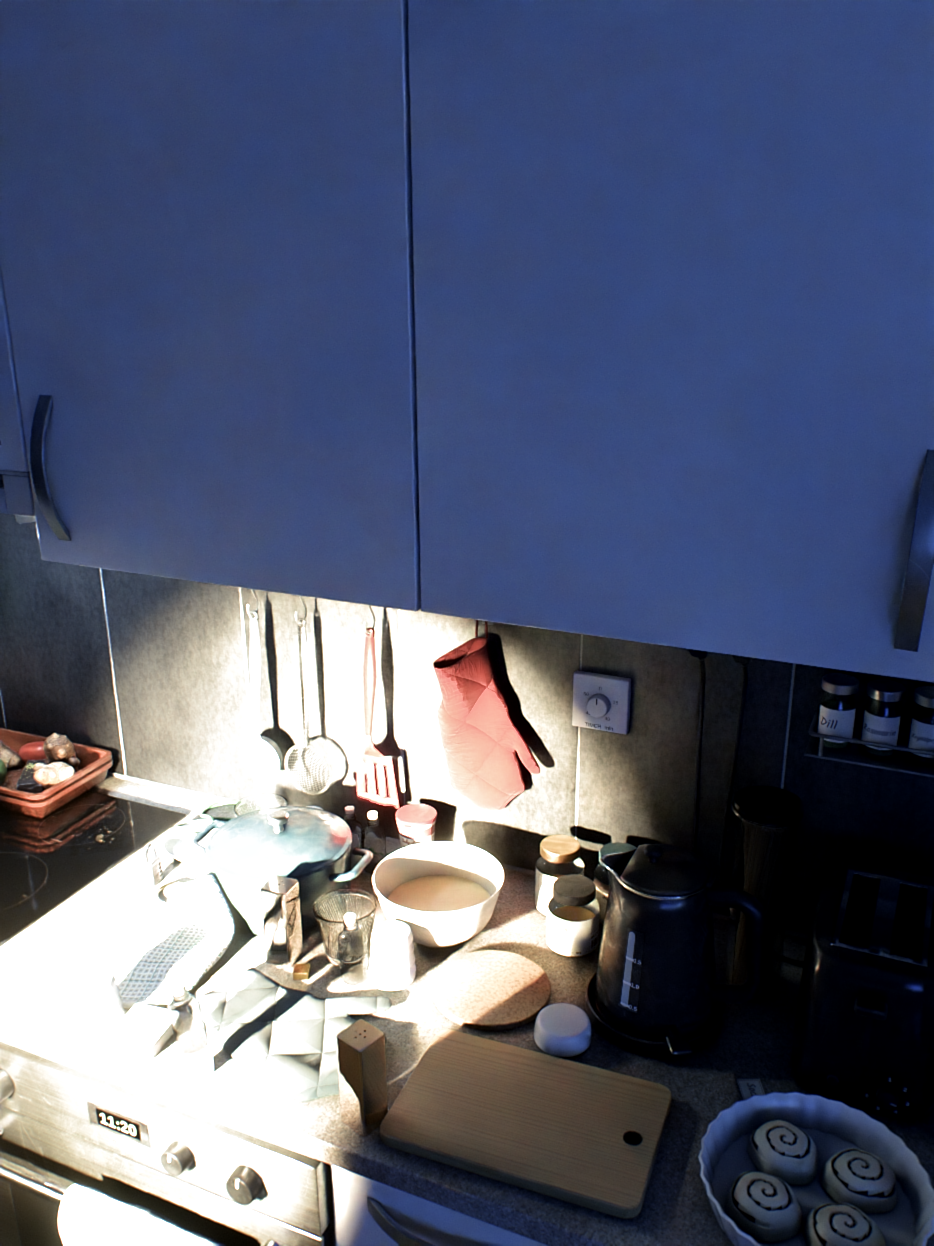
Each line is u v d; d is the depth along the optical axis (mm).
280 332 1248
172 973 1468
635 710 1577
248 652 1848
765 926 1308
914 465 1009
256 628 1765
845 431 1025
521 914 1631
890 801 1460
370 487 1261
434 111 1096
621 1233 1095
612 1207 1111
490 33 1050
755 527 1088
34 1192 1385
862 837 1492
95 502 1444
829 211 974
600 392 1113
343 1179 1253
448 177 1111
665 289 1055
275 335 1252
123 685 1996
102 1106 1370
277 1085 1287
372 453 1246
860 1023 1212
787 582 1092
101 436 1406
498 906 1652
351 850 1657
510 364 1144
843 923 1280
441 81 1084
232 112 1189
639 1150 1177
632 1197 1118
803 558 1078
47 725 2117
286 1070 1302
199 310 1285
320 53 1127
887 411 1005
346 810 1736
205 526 1379
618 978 1348
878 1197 1105
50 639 2040
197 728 1952
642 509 1132
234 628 1845
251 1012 1408
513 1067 1300
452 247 1132
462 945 1558
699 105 993
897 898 1326
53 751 1984
